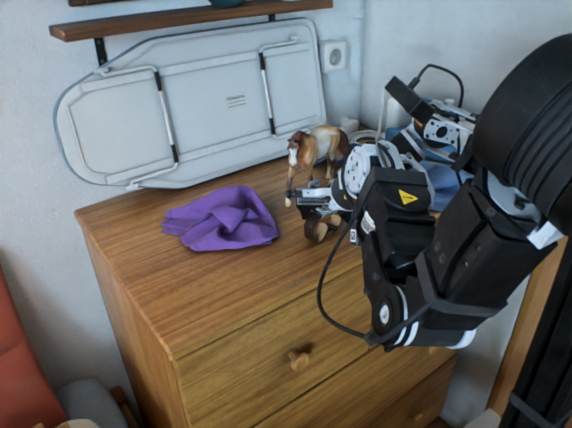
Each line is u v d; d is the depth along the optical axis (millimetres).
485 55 902
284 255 726
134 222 826
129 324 785
